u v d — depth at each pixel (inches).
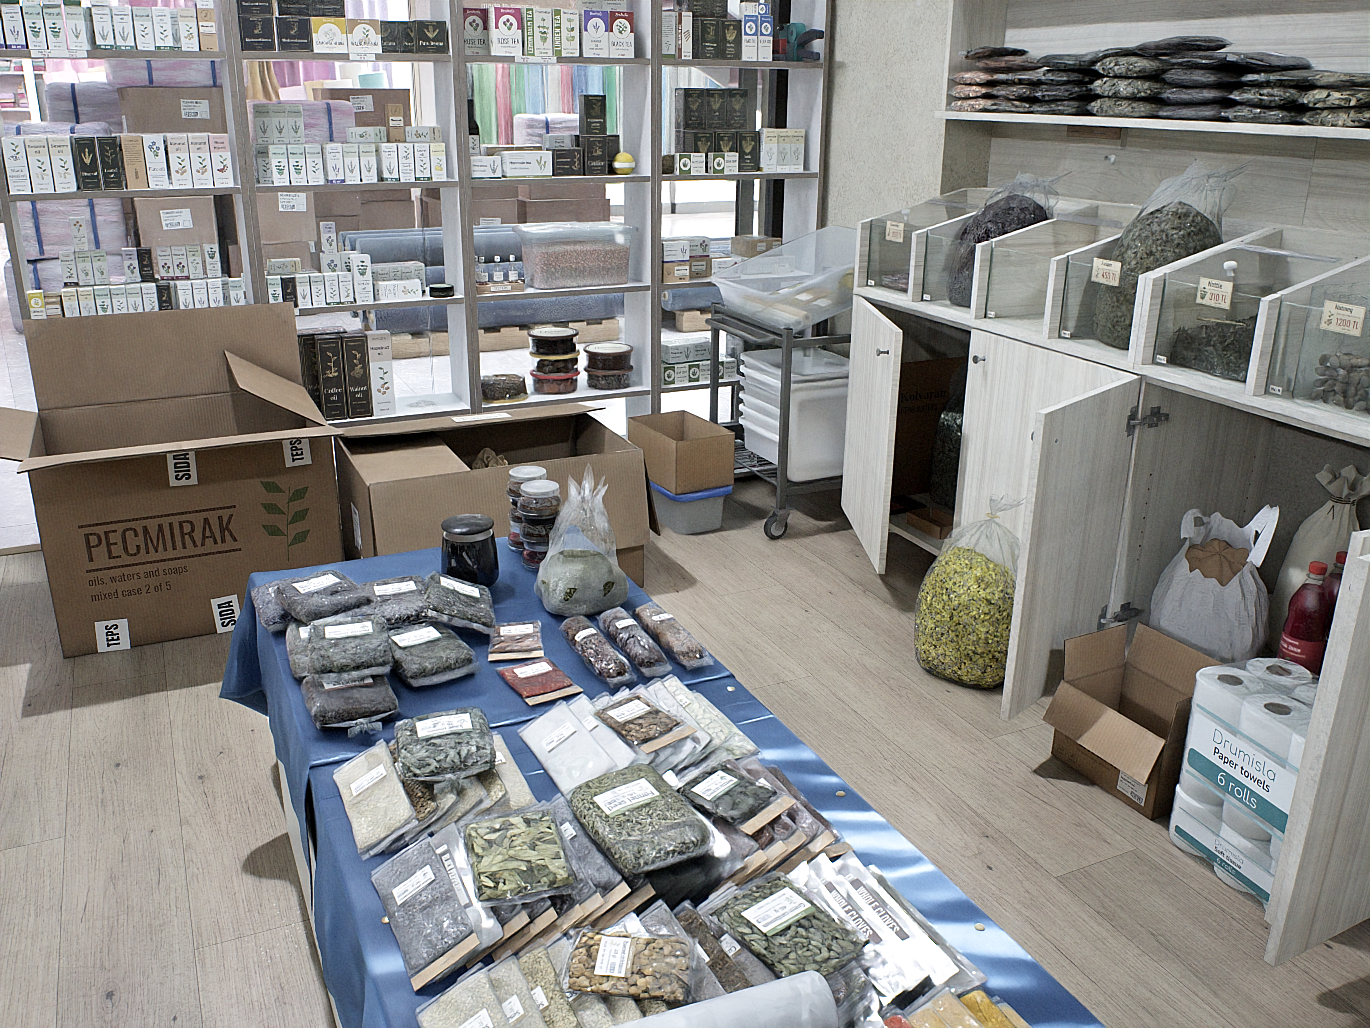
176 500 104.91
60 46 106.59
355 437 113.57
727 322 138.62
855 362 124.60
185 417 119.83
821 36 135.34
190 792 85.43
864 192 139.63
